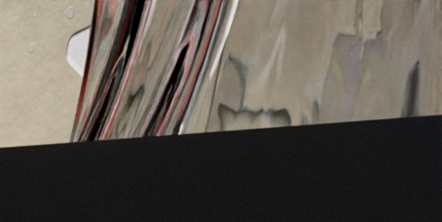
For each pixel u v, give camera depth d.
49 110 0.581
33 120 0.583
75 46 0.496
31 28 0.607
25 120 0.585
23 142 0.581
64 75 0.585
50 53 0.594
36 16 0.608
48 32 0.600
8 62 0.605
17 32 0.610
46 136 0.576
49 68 0.591
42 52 0.597
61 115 0.576
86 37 0.493
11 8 0.618
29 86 0.592
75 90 0.578
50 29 0.600
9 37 0.611
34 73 0.594
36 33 0.604
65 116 0.575
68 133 0.570
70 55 0.497
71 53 0.497
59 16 0.601
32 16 0.609
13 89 0.596
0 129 0.590
